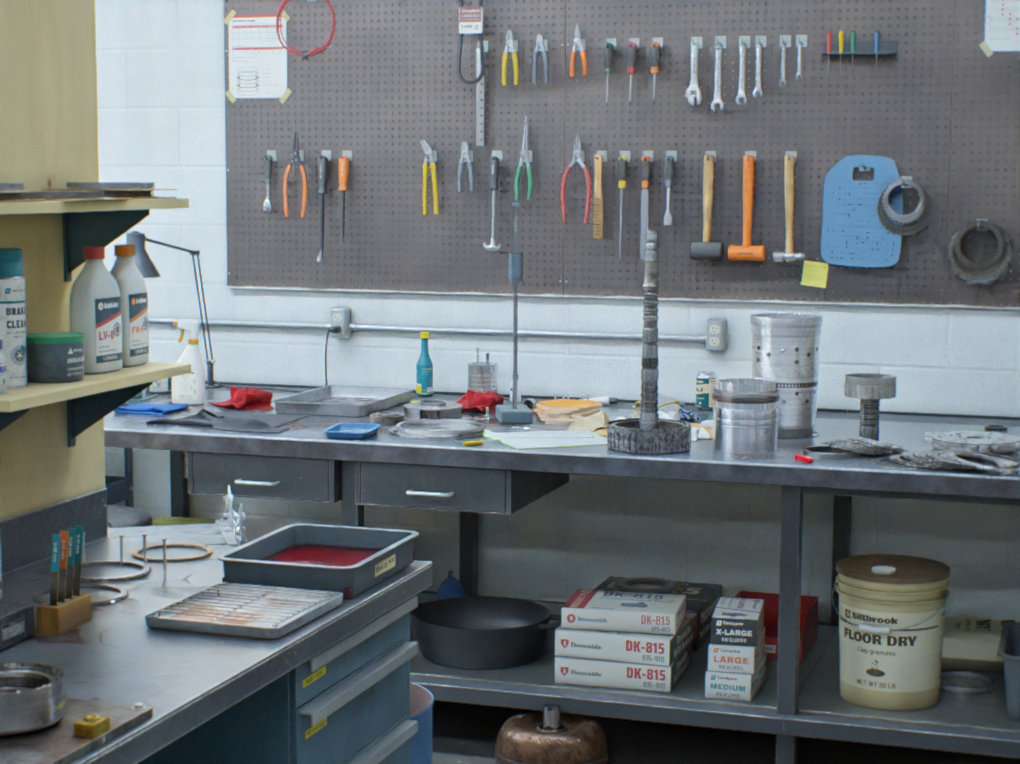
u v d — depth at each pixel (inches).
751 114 224.61
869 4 218.81
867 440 189.76
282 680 116.45
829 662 208.58
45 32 133.39
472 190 235.32
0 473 130.16
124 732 93.87
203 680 103.67
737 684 192.98
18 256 122.17
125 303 135.34
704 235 226.19
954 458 180.11
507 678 201.36
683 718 190.49
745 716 188.38
